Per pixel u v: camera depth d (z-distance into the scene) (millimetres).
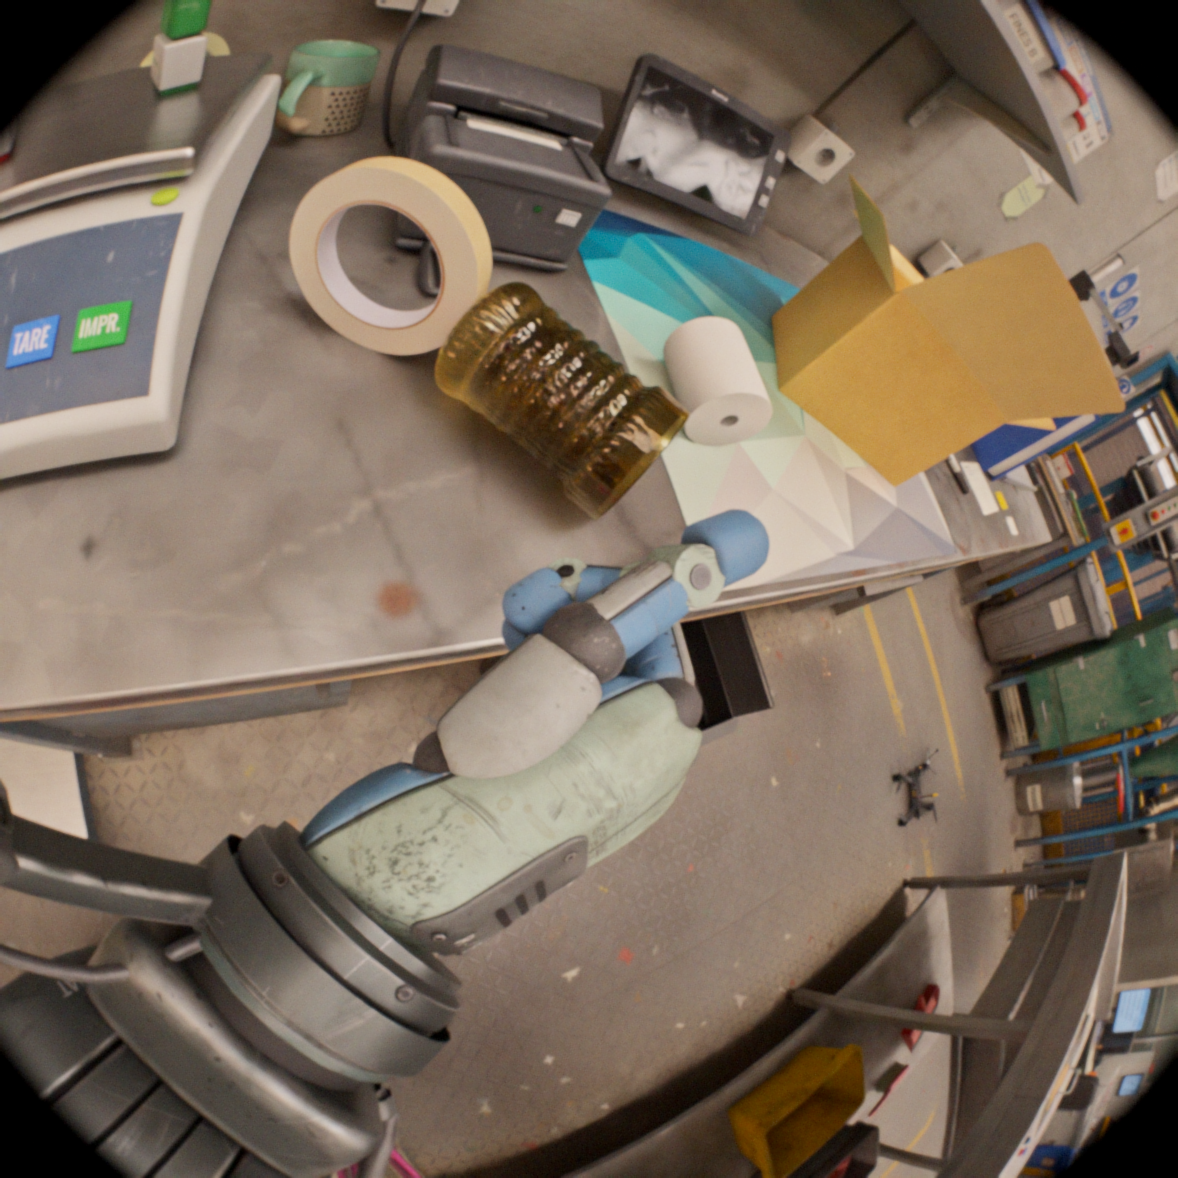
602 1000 981
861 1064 835
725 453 374
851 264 399
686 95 380
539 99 254
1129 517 1618
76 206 104
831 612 1854
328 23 237
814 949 1305
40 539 140
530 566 263
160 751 749
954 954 1655
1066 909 916
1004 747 2455
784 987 1206
